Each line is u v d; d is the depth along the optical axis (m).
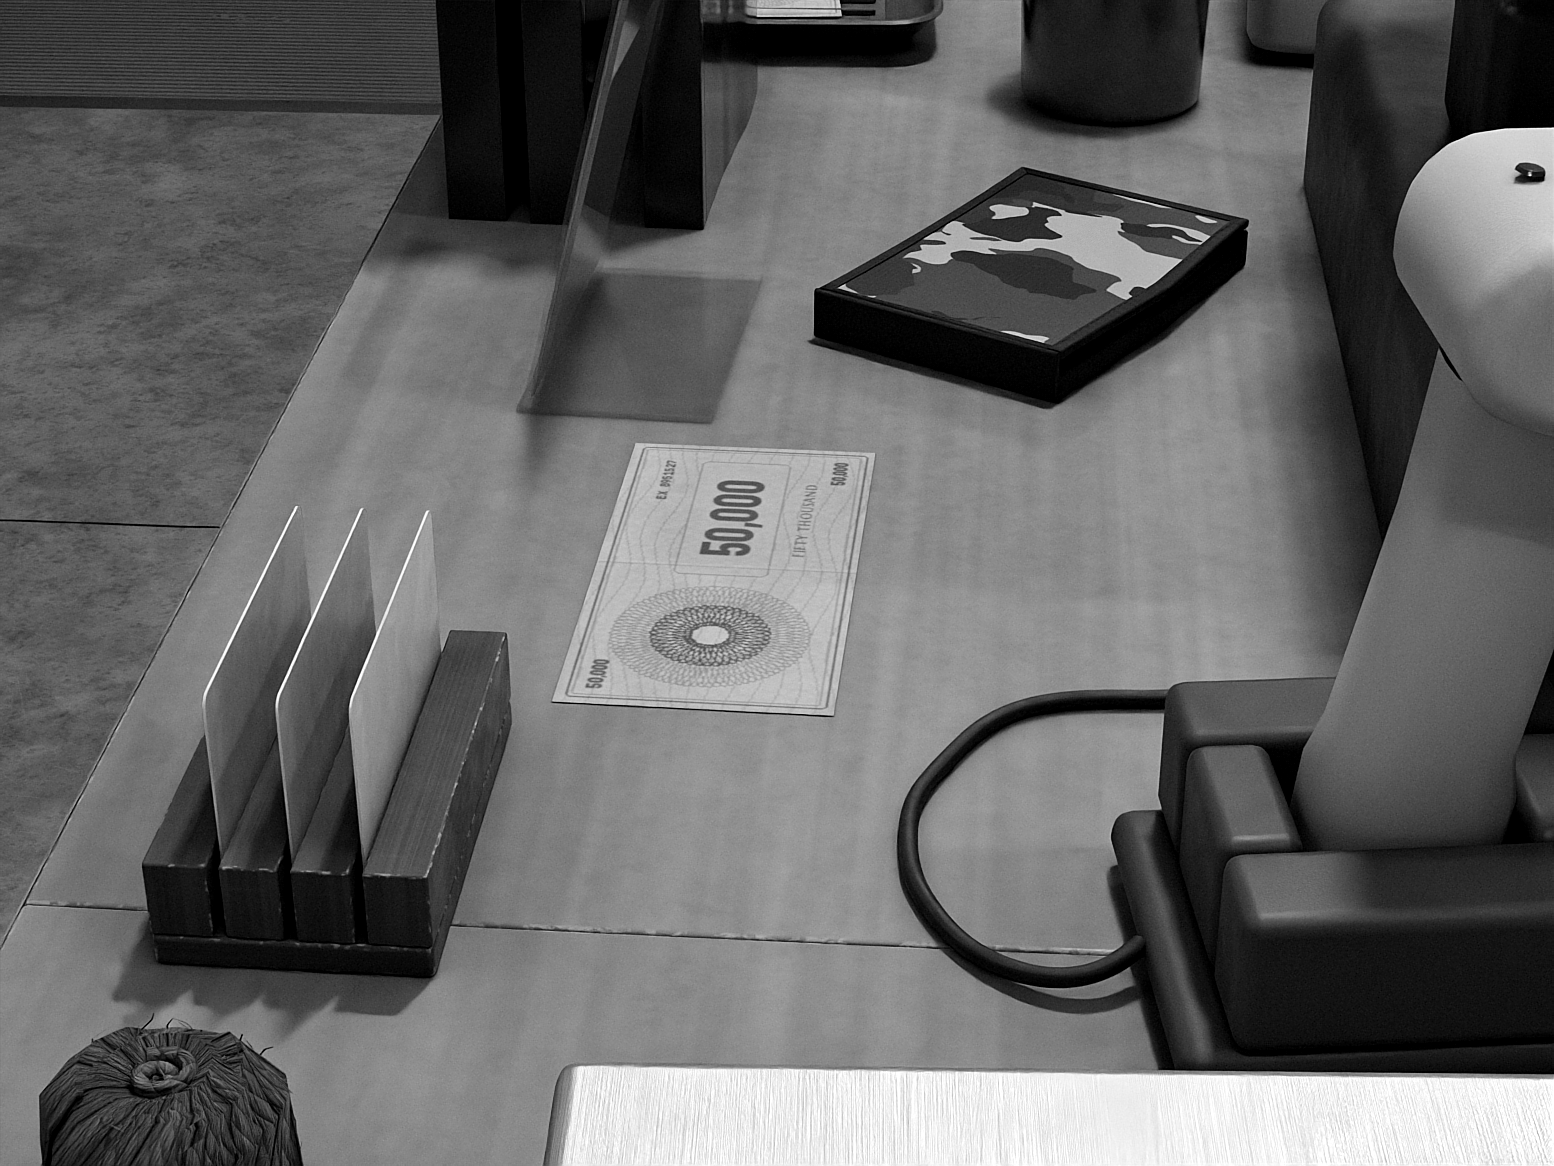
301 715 0.592
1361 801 0.556
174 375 2.971
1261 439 0.811
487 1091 0.561
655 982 0.592
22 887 2.170
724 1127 0.417
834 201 0.970
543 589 0.737
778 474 0.792
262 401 2.915
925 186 0.982
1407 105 0.850
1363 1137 0.415
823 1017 0.582
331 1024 0.580
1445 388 0.526
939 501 0.778
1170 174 0.991
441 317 0.887
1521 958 0.539
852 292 0.862
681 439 0.812
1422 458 0.535
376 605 0.730
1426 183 0.529
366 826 0.589
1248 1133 0.416
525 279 0.913
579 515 0.772
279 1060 0.570
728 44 0.982
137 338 3.053
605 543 0.758
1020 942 0.603
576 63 0.924
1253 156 1.006
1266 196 0.973
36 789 2.289
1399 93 0.859
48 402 2.916
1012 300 0.857
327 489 0.786
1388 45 0.899
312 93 3.712
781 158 1.006
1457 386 0.521
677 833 0.640
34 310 3.120
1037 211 0.919
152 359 3.006
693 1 0.910
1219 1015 0.559
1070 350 0.829
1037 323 0.843
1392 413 0.744
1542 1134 0.415
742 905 0.616
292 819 0.587
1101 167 0.997
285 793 0.582
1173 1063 0.568
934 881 0.623
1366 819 0.557
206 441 2.836
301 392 0.841
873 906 0.615
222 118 3.647
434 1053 0.572
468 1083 0.564
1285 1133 0.415
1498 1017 0.545
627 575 0.743
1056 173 0.992
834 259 0.926
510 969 0.596
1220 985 0.557
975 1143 0.414
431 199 0.974
